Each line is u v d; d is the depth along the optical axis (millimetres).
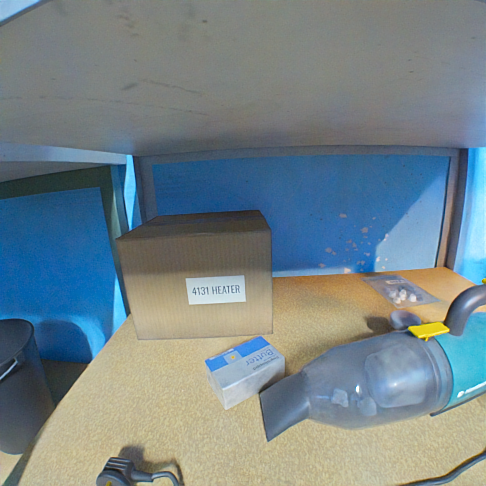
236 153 593
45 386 528
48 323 766
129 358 387
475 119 228
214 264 394
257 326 429
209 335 432
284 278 667
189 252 387
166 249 385
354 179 612
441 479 164
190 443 248
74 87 131
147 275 397
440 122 271
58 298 735
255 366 313
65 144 312
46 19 62
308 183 619
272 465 220
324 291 580
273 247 669
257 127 327
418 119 265
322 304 524
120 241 380
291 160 604
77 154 419
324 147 583
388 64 123
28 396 455
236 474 213
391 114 249
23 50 76
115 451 233
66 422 263
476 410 230
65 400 297
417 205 625
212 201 638
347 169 606
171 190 632
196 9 76
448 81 134
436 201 619
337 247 664
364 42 101
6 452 414
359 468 205
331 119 285
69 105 161
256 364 316
